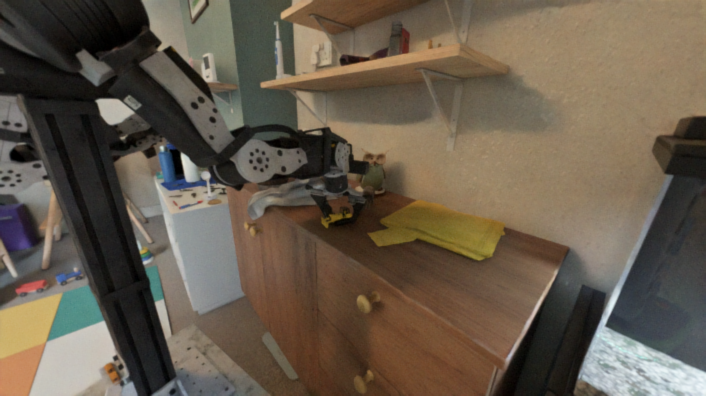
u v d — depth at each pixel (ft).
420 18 2.410
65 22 0.646
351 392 2.015
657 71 1.421
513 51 1.908
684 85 1.362
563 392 1.091
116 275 1.272
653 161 1.162
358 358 1.824
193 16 4.742
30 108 0.945
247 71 3.763
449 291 1.321
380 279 1.417
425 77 1.876
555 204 1.900
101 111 7.068
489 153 2.182
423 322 1.266
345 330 1.887
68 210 1.085
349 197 1.912
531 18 1.790
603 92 1.596
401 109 2.784
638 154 1.536
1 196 6.285
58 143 1.043
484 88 2.110
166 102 0.843
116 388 1.524
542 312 2.115
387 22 2.697
